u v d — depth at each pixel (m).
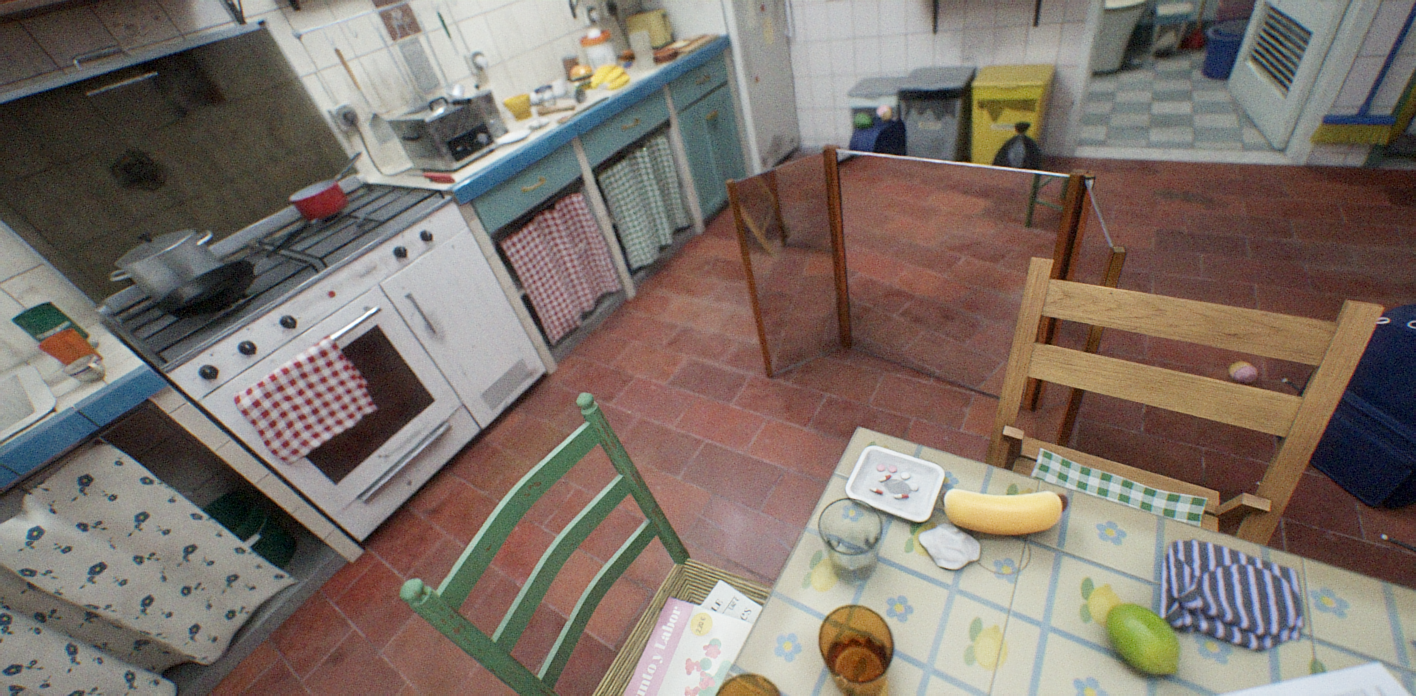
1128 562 0.628
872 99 2.988
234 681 1.557
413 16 2.125
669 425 1.998
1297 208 2.197
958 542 0.663
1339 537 1.252
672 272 2.827
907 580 0.668
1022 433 1.019
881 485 0.773
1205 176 2.511
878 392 1.911
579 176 2.293
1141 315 0.861
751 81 3.078
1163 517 0.658
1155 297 0.843
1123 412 1.639
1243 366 1.601
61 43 1.413
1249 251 2.062
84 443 1.230
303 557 1.788
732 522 1.636
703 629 0.968
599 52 2.699
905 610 0.641
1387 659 0.509
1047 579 0.633
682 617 0.992
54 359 1.432
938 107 2.809
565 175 2.201
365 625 1.614
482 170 1.903
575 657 1.420
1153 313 0.851
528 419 2.181
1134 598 0.598
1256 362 1.672
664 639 0.968
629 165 2.526
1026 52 2.727
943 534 0.675
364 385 1.670
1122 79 3.574
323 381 1.540
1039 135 2.839
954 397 1.823
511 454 2.048
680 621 0.988
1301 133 2.374
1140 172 2.651
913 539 0.706
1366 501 1.282
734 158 3.199
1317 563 0.584
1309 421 0.775
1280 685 0.512
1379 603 0.544
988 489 0.737
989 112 2.696
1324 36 2.232
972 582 0.649
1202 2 3.659
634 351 2.380
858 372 2.005
